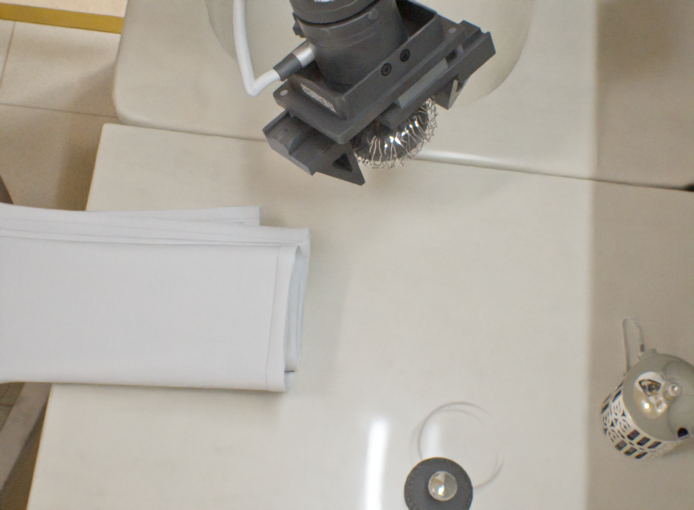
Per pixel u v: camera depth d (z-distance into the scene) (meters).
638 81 0.971
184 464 0.833
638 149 0.947
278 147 0.750
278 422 0.848
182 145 0.925
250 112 0.939
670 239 0.920
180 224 0.852
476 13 1.143
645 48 0.983
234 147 0.927
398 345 0.874
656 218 0.926
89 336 0.818
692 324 0.894
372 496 0.832
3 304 0.837
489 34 0.742
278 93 0.744
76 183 1.780
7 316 0.834
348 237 0.904
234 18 0.697
